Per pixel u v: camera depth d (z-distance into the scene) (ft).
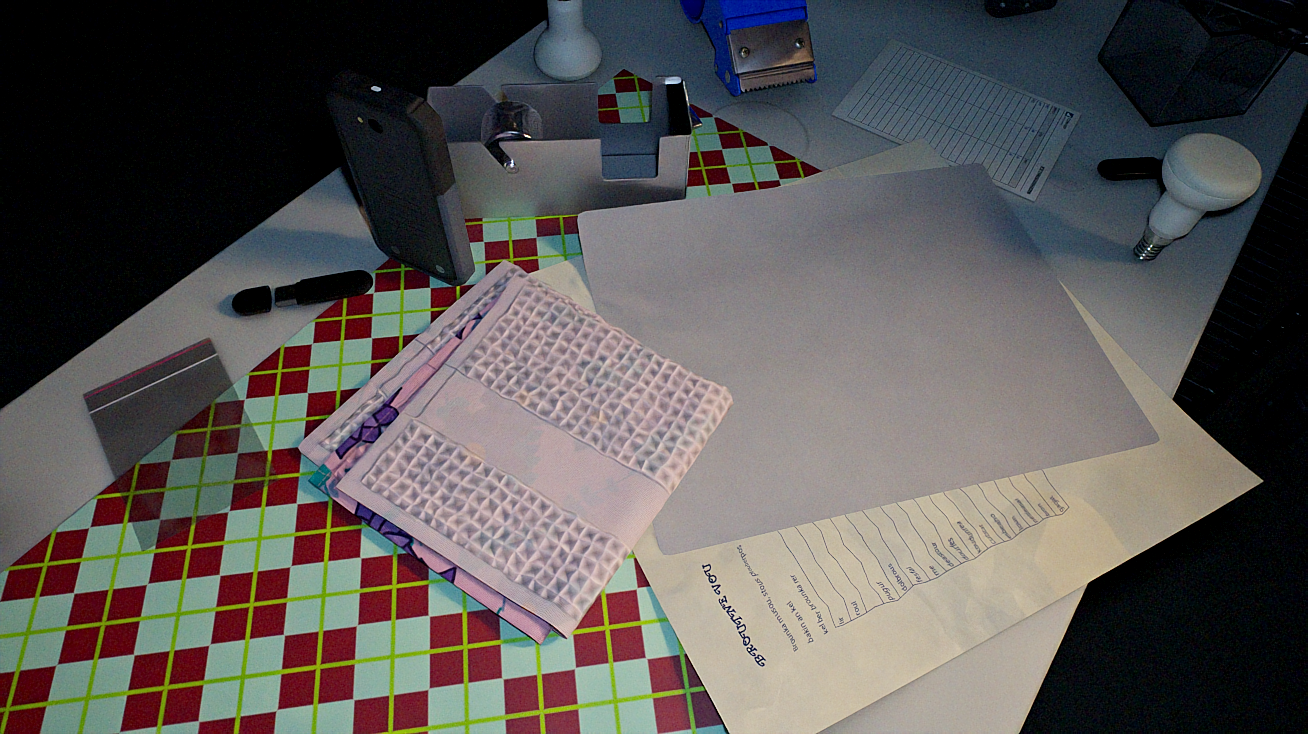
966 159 1.860
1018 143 1.895
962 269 1.673
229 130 5.310
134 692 1.190
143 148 5.197
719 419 1.439
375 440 1.396
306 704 1.189
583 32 1.920
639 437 1.405
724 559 1.325
